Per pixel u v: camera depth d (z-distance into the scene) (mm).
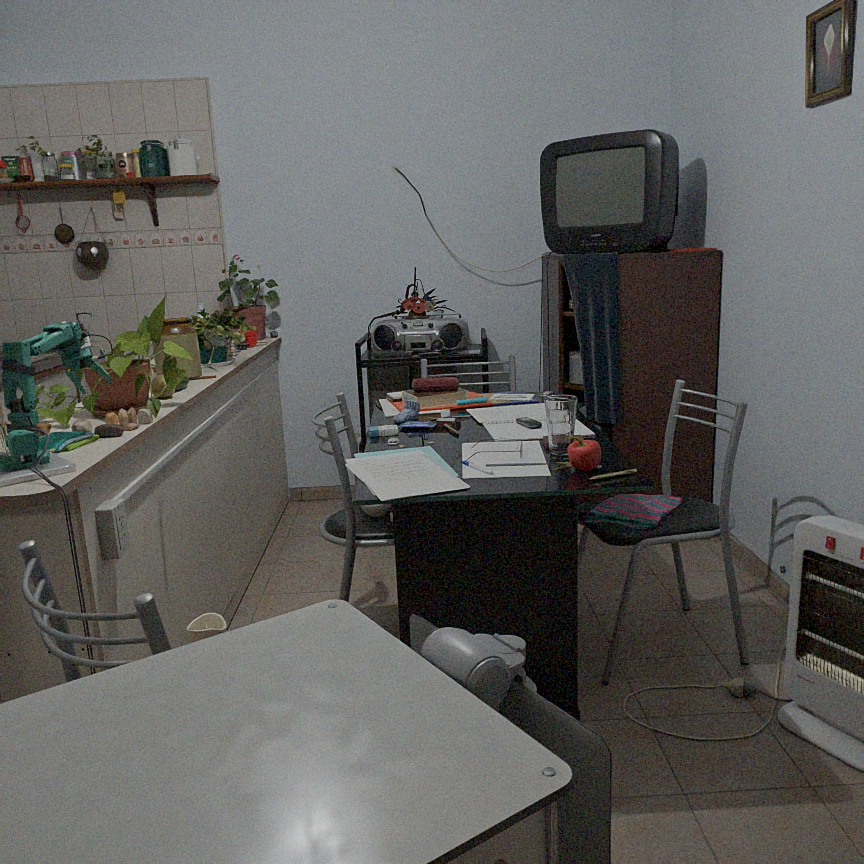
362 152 3774
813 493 2567
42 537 1634
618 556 3264
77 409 2267
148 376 2088
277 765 674
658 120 3779
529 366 4041
